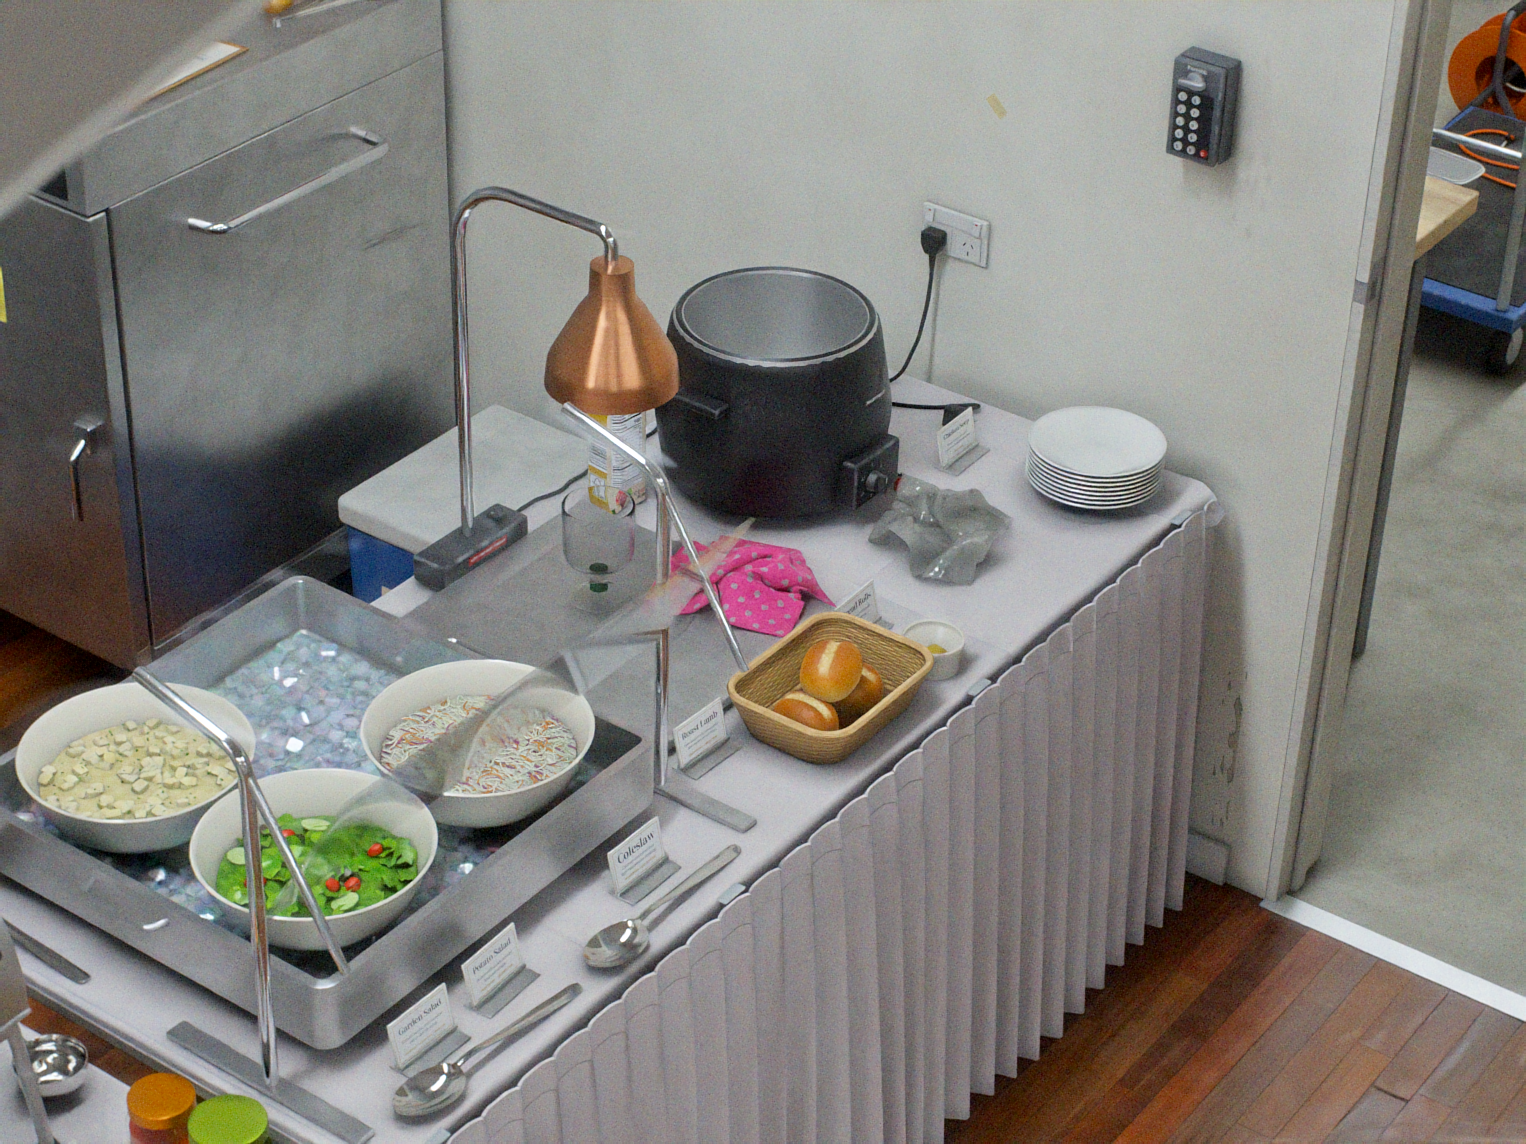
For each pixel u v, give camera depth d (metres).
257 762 3.830
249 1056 3.446
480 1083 3.420
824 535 4.392
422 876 3.482
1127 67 4.358
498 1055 3.459
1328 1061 4.581
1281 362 4.424
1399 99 4.139
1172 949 4.789
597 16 4.914
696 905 3.691
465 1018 3.510
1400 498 5.935
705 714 3.927
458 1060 3.415
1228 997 4.697
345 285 5.105
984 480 4.530
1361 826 5.064
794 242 4.877
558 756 3.728
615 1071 3.600
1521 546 5.802
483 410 5.329
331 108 4.921
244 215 4.754
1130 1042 4.605
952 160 4.618
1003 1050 4.498
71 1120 3.351
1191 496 4.507
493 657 3.925
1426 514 5.889
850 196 4.767
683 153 4.934
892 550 4.363
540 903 3.686
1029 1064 4.559
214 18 0.494
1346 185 4.230
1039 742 4.267
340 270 5.081
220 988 3.473
